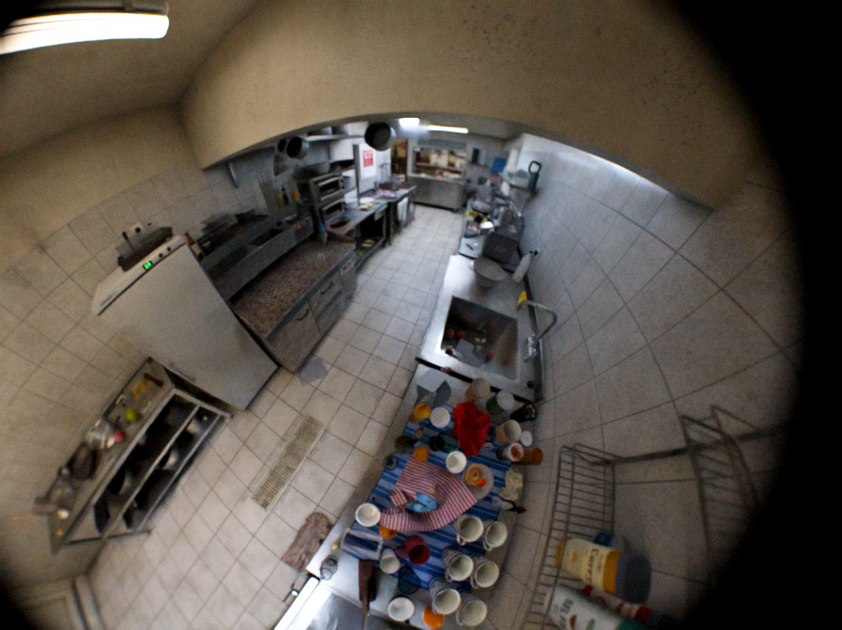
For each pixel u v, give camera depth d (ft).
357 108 1.365
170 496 3.088
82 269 1.624
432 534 1.465
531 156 4.610
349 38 0.792
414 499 1.778
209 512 3.051
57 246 1.101
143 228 2.481
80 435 1.627
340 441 4.720
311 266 5.613
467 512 1.576
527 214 4.964
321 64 1.058
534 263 4.051
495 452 2.042
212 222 3.388
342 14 0.609
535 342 2.761
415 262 9.962
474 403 2.611
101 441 1.835
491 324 4.071
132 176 1.890
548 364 2.471
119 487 1.953
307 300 5.312
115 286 1.618
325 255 5.969
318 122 1.626
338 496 3.699
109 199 1.690
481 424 2.259
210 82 1.392
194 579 1.629
